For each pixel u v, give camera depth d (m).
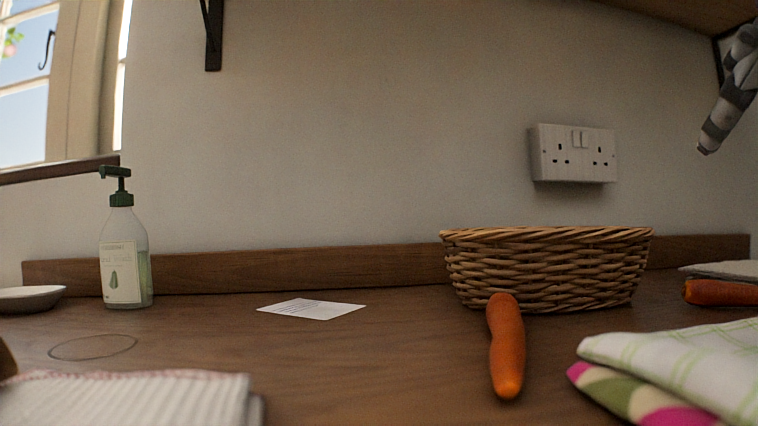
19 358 0.228
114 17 0.766
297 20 0.520
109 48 0.772
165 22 0.505
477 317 0.343
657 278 0.483
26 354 0.238
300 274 0.532
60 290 0.417
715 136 0.197
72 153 0.746
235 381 0.172
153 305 0.447
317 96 0.532
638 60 0.561
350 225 0.550
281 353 0.264
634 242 0.315
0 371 0.146
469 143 0.552
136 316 0.384
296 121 0.533
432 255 0.543
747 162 0.596
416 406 0.176
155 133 0.519
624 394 0.137
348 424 0.162
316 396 0.192
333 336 0.304
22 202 0.509
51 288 0.448
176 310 0.416
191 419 0.130
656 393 0.126
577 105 0.559
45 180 0.510
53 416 0.121
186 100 0.519
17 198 0.508
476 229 0.467
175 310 0.416
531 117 0.555
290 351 0.268
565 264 0.313
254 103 0.527
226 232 0.539
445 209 0.557
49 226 0.517
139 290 0.419
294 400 0.188
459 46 0.539
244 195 0.536
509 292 0.334
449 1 0.532
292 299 0.472
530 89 0.552
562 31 0.548
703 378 0.103
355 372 0.225
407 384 0.204
